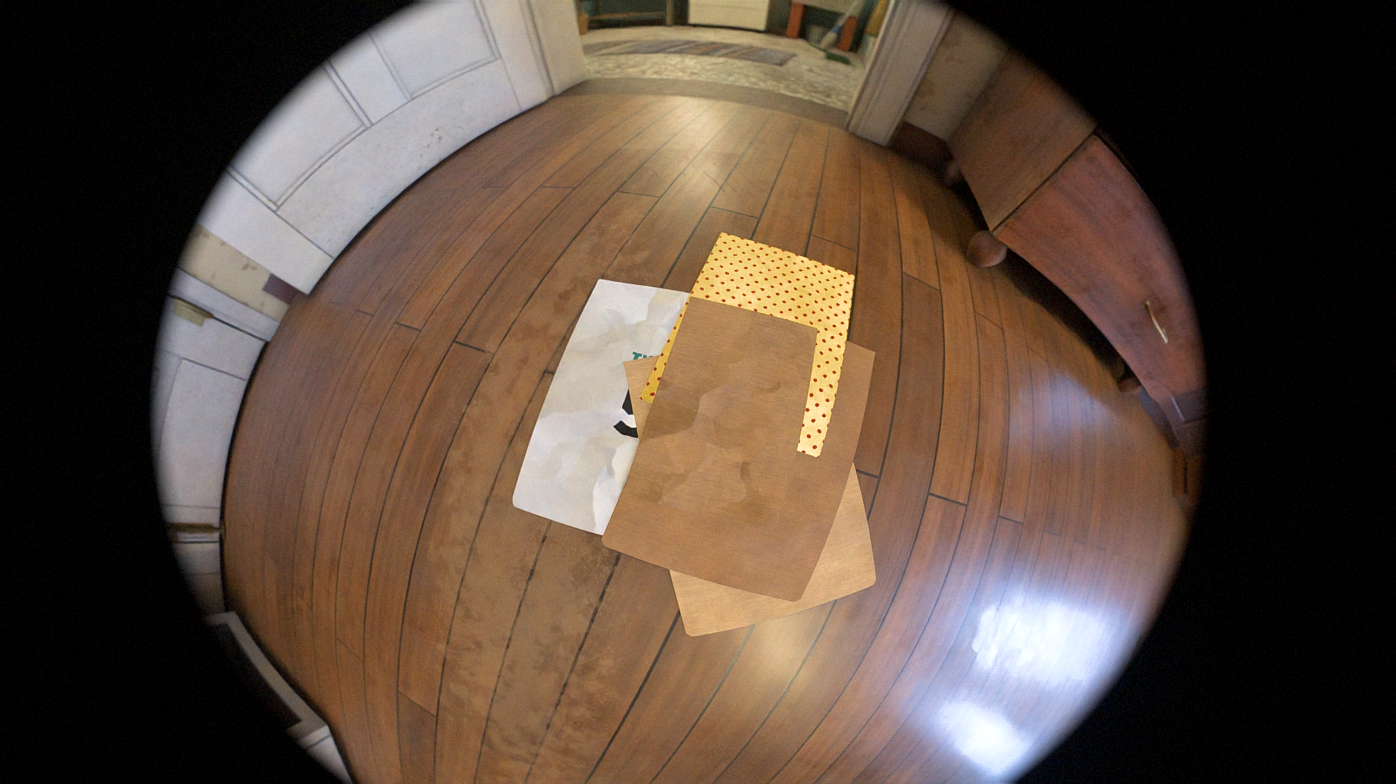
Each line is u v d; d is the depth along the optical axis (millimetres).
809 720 210
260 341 315
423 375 310
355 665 200
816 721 209
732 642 243
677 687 228
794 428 288
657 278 338
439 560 257
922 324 329
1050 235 199
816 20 1013
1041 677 174
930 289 345
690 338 312
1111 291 175
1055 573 233
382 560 252
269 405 303
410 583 248
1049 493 268
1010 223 233
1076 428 292
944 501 274
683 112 476
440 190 417
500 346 318
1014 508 266
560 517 271
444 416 298
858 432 292
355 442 288
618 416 296
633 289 332
